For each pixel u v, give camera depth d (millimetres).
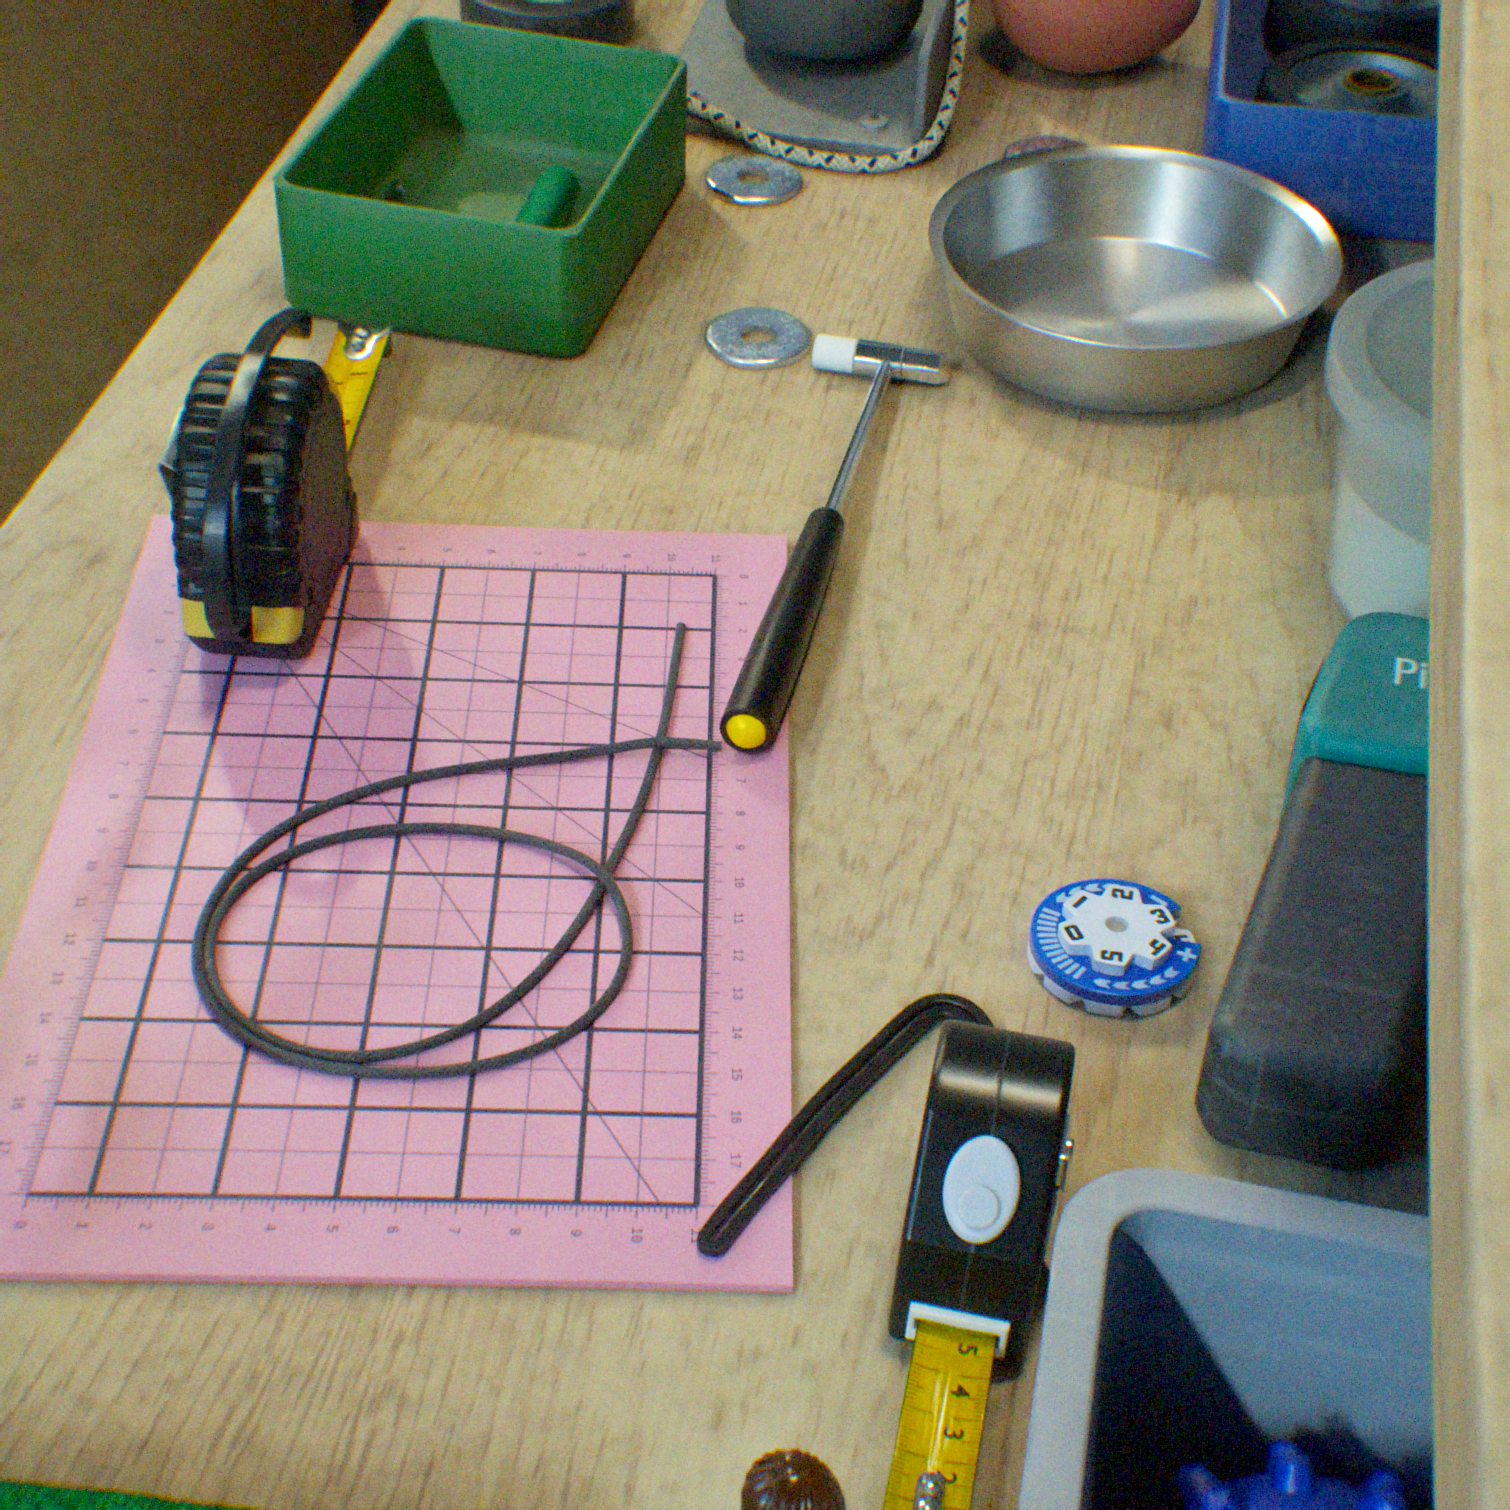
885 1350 531
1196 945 615
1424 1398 459
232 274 854
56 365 1602
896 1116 580
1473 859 245
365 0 2202
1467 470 295
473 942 614
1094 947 608
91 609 713
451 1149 565
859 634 717
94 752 663
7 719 676
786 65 977
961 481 777
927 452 788
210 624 656
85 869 630
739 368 822
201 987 597
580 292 807
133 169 1558
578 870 635
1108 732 687
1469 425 302
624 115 905
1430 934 260
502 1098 577
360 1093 577
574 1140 568
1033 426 801
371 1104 574
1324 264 826
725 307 850
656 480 772
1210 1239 448
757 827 649
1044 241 885
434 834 643
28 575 724
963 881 640
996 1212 513
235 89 1588
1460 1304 211
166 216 1589
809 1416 518
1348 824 605
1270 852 605
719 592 725
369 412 794
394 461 774
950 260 847
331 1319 533
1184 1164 572
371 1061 584
